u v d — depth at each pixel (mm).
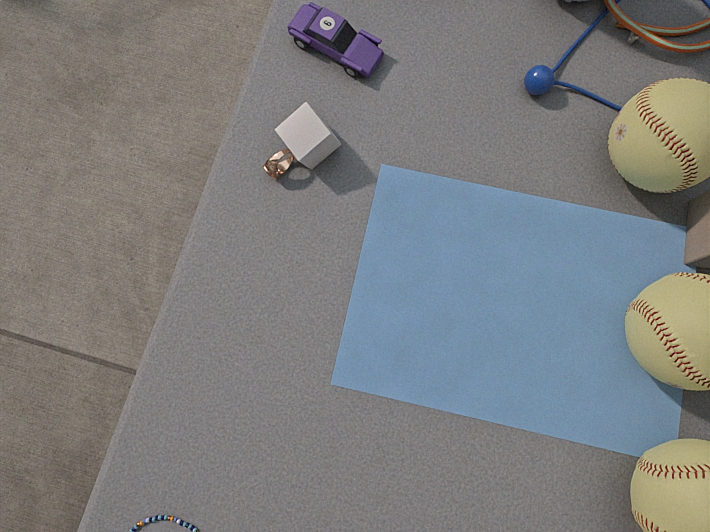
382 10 438
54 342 1131
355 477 369
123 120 1226
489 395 378
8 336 1138
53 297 1150
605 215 402
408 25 435
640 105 356
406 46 431
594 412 375
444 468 369
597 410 375
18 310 1145
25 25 1276
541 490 366
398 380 380
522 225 401
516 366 381
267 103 423
